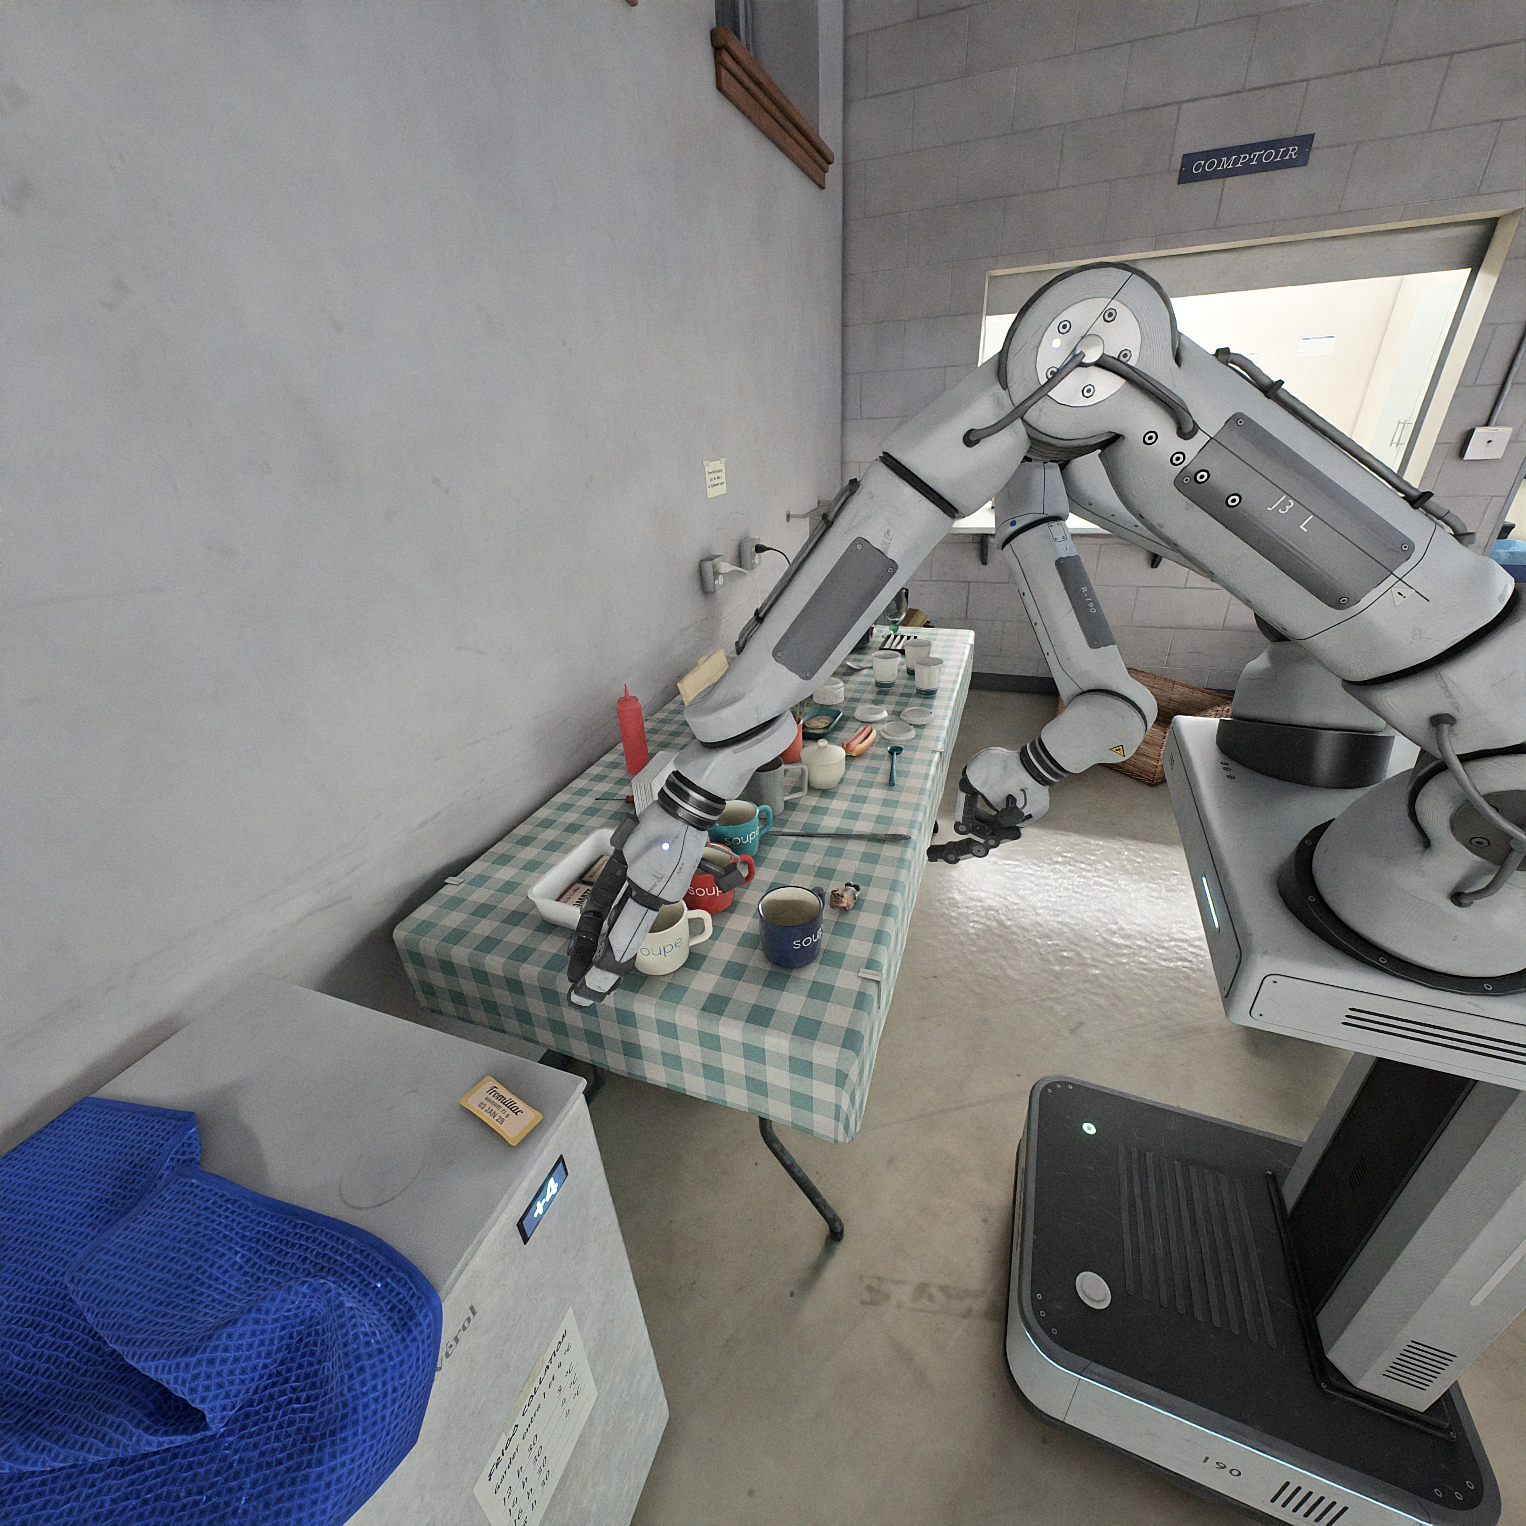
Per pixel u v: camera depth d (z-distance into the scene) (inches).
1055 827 99.12
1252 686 32.07
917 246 116.59
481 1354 22.94
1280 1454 32.64
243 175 31.60
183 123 29.24
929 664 71.61
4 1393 18.85
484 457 47.57
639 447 66.13
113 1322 19.55
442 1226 22.34
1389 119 92.18
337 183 35.72
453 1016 43.00
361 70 36.20
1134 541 32.48
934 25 103.44
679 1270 50.00
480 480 47.48
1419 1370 31.94
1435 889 18.41
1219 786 30.25
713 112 71.87
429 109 40.28
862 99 110.29
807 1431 41.73
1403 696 16.44
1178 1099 60.04
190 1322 19.41
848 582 19.57
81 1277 20.81
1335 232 100.54
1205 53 95.23
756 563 94.56
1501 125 89.14
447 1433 21.75
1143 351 15.48
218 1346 18.29
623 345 61.60
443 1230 22.23
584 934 24.46
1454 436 104.15
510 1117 25.21
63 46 25.53
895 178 113.43
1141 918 80.99
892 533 18.87
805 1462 40.51
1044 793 32.49
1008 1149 56.82
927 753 59.33
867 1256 50.19
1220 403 15.55
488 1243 22.64
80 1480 17.18
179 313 29.92
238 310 32.08
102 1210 23.28
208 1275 20.84
